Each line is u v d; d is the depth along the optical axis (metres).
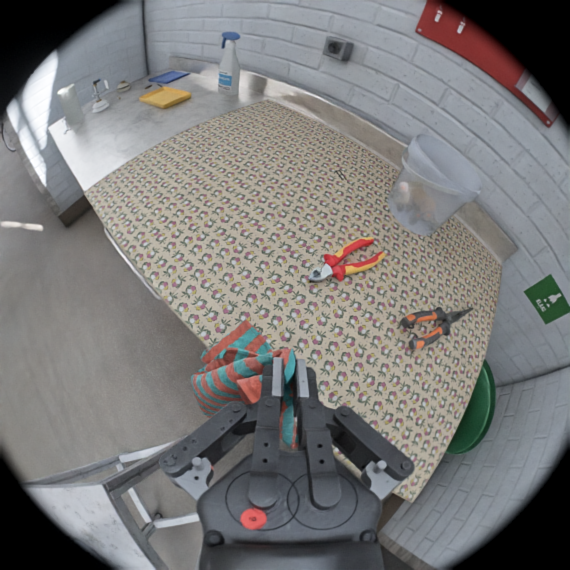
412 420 0.364
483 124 0.401
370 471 0.099
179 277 0.419
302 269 0.460
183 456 0.094
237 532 0.064
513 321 0.682
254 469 0.089
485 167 0.481
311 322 0.419
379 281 0.474
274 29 0.537
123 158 0.538
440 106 0.457
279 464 0.098
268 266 0.452
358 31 0.416
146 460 0.502
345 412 0.126
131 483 0.364
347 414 0.125
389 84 0.507
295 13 0.449
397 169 0.667
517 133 0.338
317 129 0.692
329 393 0.372
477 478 0.595
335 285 0.456
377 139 0.653
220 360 0.329
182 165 0.541
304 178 0.570
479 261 0.562
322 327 0.418
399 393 0.384
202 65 0.803
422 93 0.464
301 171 0.580
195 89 0.765
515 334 0.699
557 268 0.434
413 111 0.525
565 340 0.487
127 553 0.201
